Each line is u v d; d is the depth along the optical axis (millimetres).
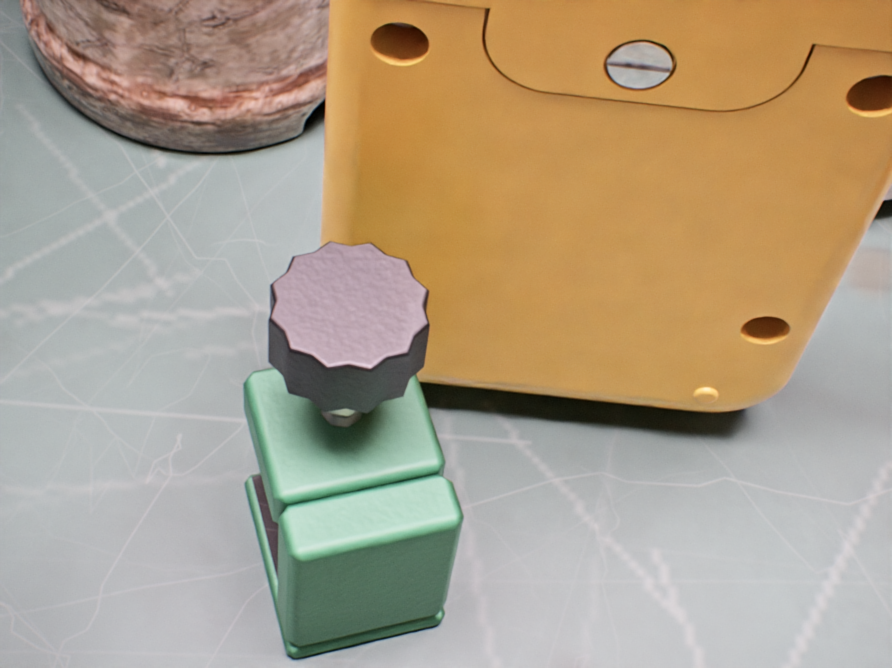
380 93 178
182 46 241
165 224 250
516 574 221
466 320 214
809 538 228
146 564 216
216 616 213
